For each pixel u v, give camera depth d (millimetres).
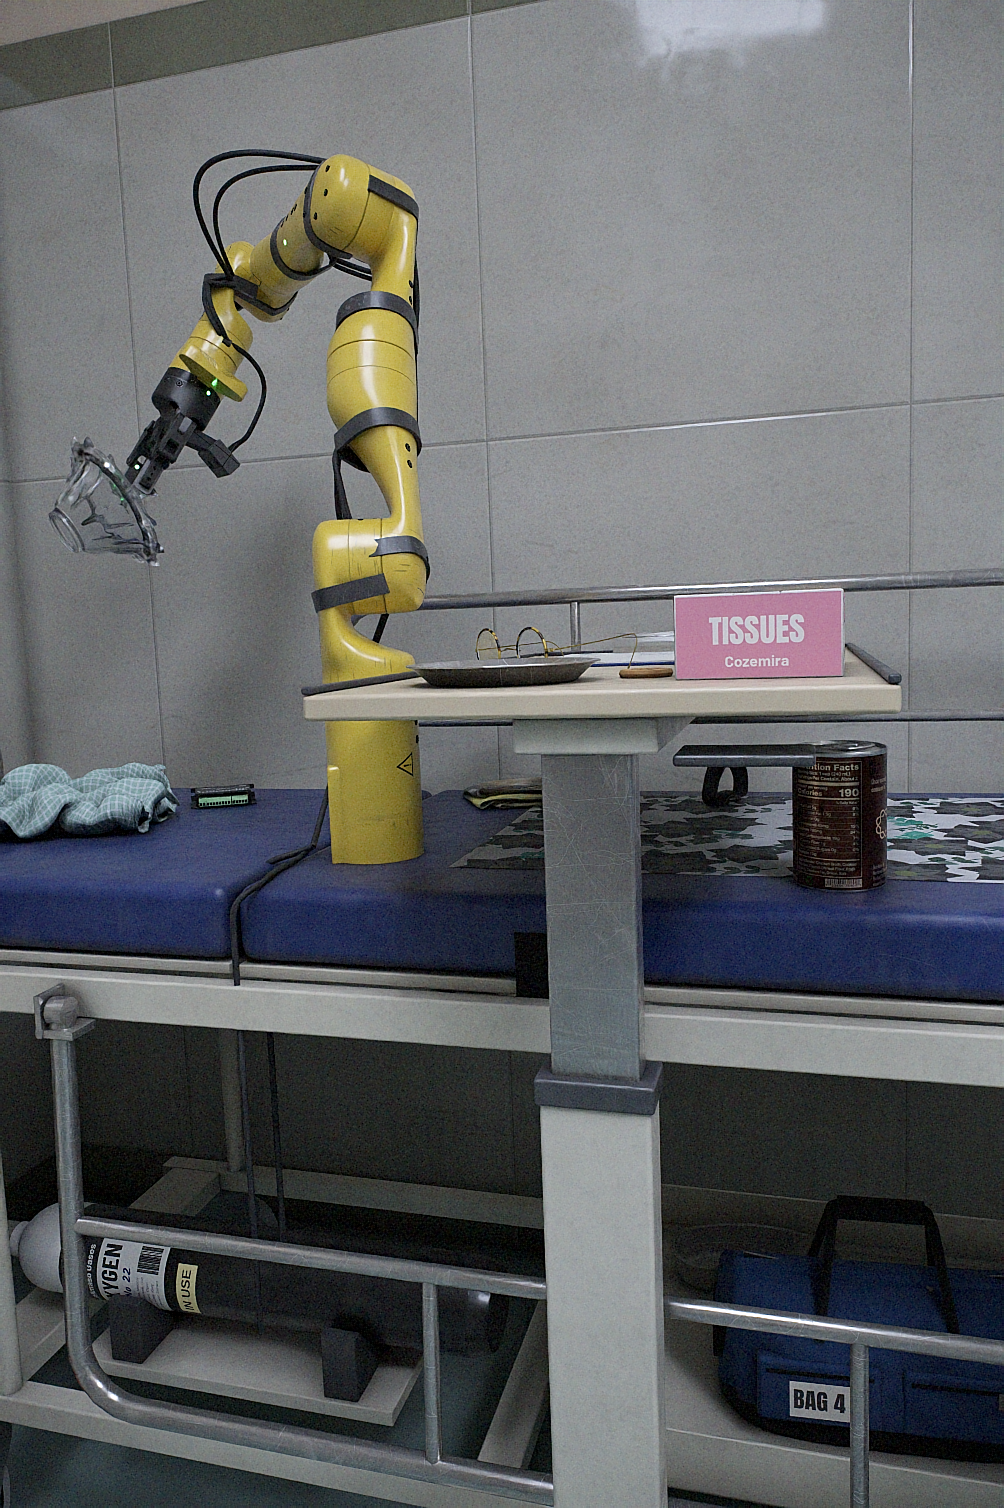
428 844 1110
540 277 1558
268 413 1700
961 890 850
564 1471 786
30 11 1735
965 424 1428
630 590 1425
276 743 1767
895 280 1430
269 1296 1160
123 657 1827
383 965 929
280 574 1728
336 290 1645
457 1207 1504
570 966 744
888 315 1438
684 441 1530
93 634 1837
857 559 1486
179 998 959
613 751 713
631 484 1558
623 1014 738
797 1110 1603
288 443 1697
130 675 1827
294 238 1188
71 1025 968
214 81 1658
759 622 739
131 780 1276
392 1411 1102
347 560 992
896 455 1456
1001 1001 804
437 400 1622
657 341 1524
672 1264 1324
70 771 1884
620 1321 759
